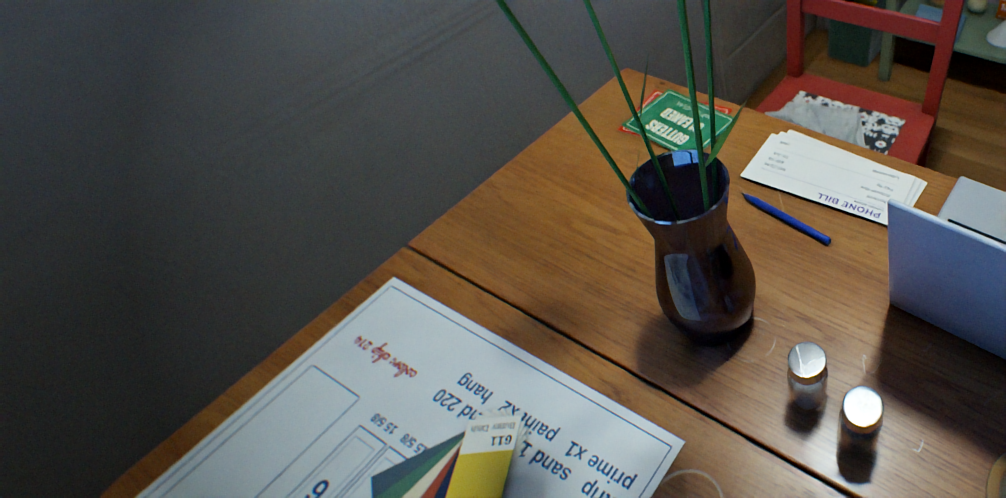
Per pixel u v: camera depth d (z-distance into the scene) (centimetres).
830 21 208.5
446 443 51.6
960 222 66.0
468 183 99.4
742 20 183.9
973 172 177.6
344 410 54.0
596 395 54.4
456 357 57.4
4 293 56.0
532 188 73.4
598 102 85.1
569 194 72.5
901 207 39.8
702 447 51.0
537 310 61.0
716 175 46.5
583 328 59.4
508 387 55.2
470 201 72.1
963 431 51.4
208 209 68.1
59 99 54.7
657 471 49.6
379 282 64.0
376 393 55.1
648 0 123.9
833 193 70.7
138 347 66.8
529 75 102.8
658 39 131.6
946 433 51.4
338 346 58.6
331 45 73.4
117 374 65.9
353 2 73.9
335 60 74.4
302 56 71.0
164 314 67.9
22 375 59.1
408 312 61.1
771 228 67.9
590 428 52.3
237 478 50.1
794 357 47.4
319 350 58.3
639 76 89.3
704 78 154.9
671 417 52.9
